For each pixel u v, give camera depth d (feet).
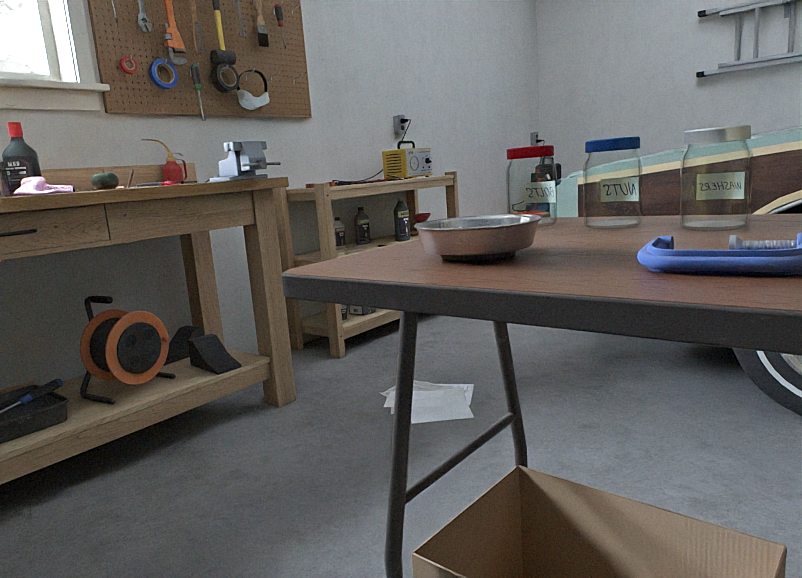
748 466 5.197
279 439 6.499
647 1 14.305
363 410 7.115
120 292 7.686
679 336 1.395
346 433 6.517
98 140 7.357
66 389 6.695
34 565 4.595
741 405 6.420
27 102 6.685
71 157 7.124
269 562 4.410
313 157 10.138
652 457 5.482
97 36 7.194
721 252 1.633
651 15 14.308
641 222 3.001
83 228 5.474
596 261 2.004
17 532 5.073
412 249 2.683
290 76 9.538
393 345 9.681
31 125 6.771
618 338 9.097
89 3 7.131
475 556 3.207
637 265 1.875
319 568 4.297
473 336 9.827
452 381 7.841
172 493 5.524
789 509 4.544
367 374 8.381
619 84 15.070
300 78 9.702
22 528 5.129
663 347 8.513
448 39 12.986
